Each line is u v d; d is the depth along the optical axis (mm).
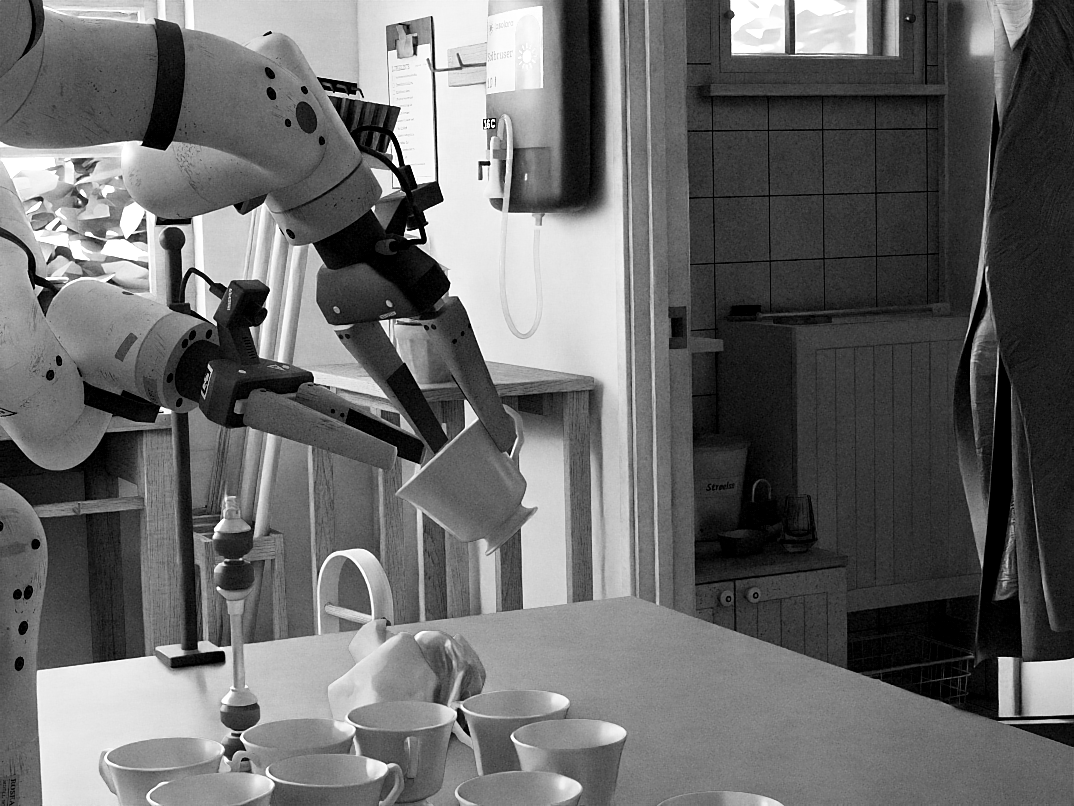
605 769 1538
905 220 4854
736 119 4620
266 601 4212
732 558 4187
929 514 4557
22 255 1629
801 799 1646
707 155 4593
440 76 3843
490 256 3697
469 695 1895
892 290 4853
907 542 4535
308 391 1579
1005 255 2113
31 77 1160
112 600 3978
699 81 4568
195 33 1229
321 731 1624
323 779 1517
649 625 2313
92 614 3999
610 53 3244
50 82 1170
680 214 3256
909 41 4833
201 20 4052
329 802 1441
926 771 1716
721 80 4608
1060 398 2139
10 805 1178
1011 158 2113
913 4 4829
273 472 3657
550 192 3262
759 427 4510
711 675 2070
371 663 1876
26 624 1181
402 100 4001
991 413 2324
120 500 3579
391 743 1593
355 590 4300
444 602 3245
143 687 2077
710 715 1914
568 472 3331
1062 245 2134
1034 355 2117
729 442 4396
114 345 1587
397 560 3746
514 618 2369
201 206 1315
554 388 3292
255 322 1566
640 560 3275
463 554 3806
